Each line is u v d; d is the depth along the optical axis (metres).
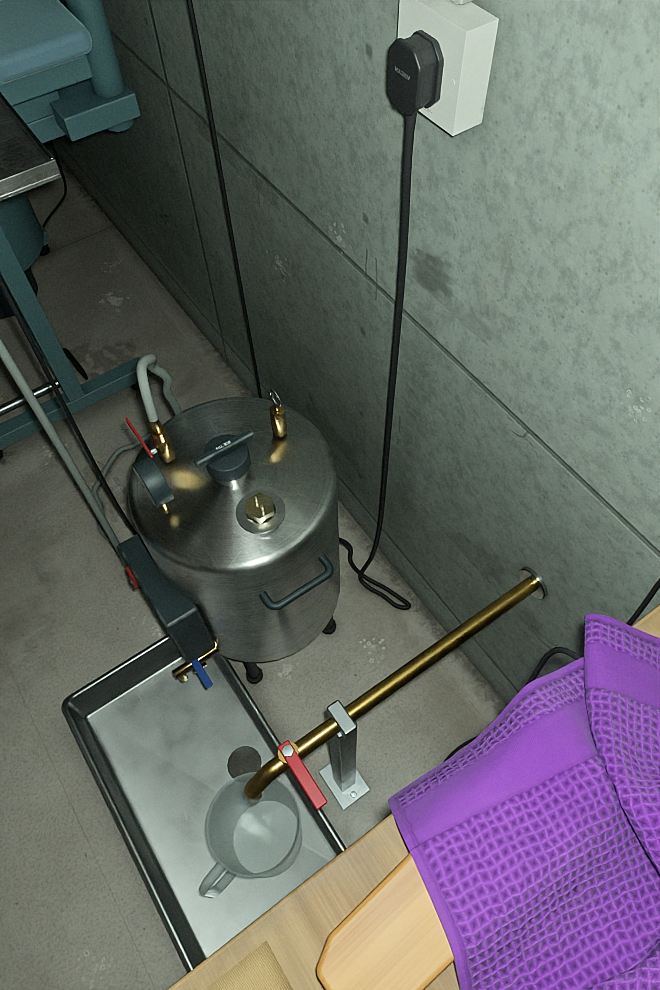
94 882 1.218
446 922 0.460
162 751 1.318
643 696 0.554
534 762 0.512
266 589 0.998
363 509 1.494
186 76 1.136
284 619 1.110
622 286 0.600
